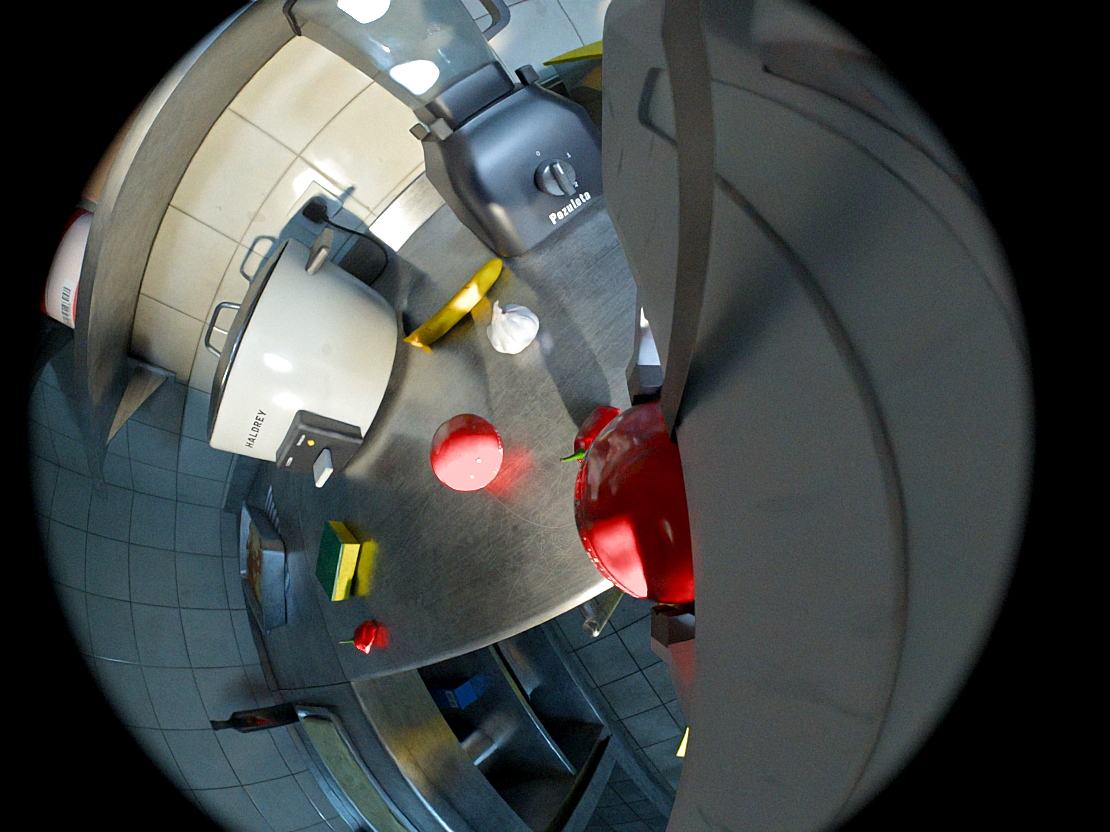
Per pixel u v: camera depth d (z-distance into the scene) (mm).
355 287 327
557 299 291
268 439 264
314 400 282
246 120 141
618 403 237
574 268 292
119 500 281
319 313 264
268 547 440
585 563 217
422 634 270
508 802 385
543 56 280
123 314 143
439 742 338
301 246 256
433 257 434
